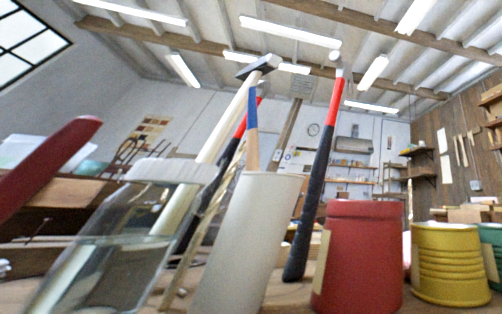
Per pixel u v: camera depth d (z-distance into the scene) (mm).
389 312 179
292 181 219
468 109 2623
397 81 4449
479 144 2298
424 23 3167
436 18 3075
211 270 168
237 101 342
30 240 253
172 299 179
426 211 2779
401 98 5213
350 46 3683
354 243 199
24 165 166
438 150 2932
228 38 3425
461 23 3145
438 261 219
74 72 3290
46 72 2957
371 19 2993
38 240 282
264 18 3148
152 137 4028
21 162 167
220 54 3627
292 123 3322
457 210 1436
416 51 3748
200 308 155
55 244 259
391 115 6287
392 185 5074
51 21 2838
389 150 5589
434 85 4785
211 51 3562
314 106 5589
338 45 3189
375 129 5818
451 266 215
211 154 289
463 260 219
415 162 3391
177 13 3142
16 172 163
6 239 1038
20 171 164
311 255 347
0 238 1014
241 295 163
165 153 3958
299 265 256
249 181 206
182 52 3984
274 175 211
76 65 3287
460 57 3860
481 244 271
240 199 197
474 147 2350
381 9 2831
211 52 3585
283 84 4959
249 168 226
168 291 180
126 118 4064
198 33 3469
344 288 180
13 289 203
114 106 4109
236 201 198
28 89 2829
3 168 1081
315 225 2008
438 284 208
